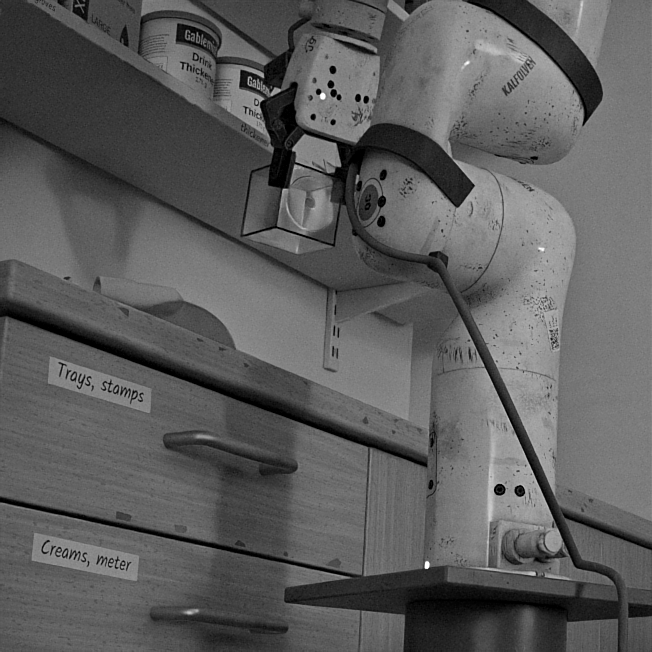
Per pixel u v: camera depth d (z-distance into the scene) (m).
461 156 2.339
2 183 1.560
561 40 0.992
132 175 1.697
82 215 1.669
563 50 0.994
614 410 2.122
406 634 0.993
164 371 1.075
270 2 1.853
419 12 0.975
